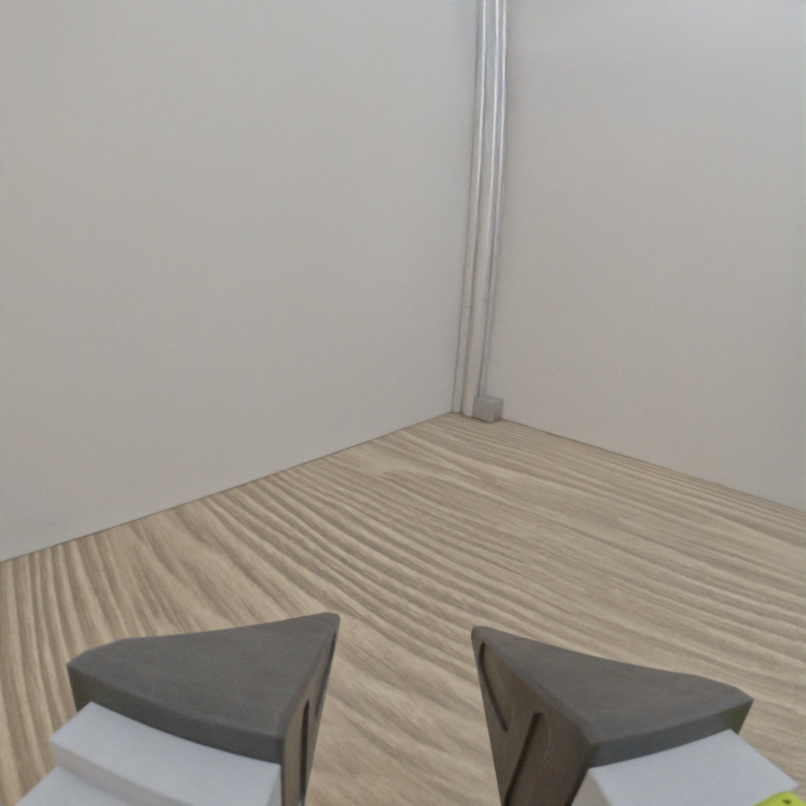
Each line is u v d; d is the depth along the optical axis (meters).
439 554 0.235
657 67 0.268
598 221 0.364
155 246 0.204
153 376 0.225
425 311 0.419
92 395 0.196
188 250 0.221
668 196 0.308
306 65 0.233
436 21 0.308
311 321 0.312
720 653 0.142
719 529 0.252
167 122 0.181
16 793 0.051
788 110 0.194
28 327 0.157
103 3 0.114
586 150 0.350
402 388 0.422
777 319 0.263
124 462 0.220
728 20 0.192
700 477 0.340
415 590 0.204
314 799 0.091
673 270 0.324
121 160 0.170
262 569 0.208
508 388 0.481
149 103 0.168
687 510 0.284
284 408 0.313
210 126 0.202
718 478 0.326
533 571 0.220
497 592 0.203
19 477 0.166
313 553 0.228
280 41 0.210
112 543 0.205
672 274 0.326
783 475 0.277
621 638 0.165
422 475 0.337
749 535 0.240
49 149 0.135
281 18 0.202
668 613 0.177
